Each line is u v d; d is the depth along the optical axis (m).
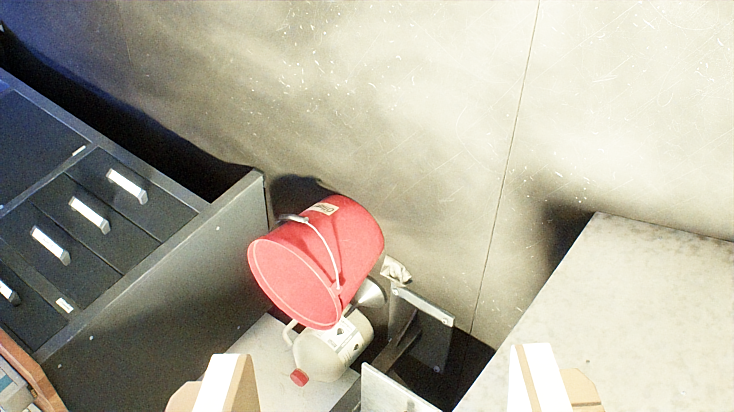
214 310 2.170
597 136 1.292
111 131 2.553
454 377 2.109
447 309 1.918
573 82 1.255
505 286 1.712
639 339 1.122
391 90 1.551
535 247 1.569
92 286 1.772
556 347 1.153
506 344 1.185
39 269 1.801
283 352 2.530
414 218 1.770
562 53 1.233
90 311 1.718
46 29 2.406
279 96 1.807
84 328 1.692
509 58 1.310
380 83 1.558
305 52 1.646
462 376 2.078
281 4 1.596
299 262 1.980
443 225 1.718
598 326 1.166
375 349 2.301
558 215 1.470
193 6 1.800
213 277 2.084
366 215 1.860
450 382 2.141
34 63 2.643
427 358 2.111
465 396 1.119
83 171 2.050
